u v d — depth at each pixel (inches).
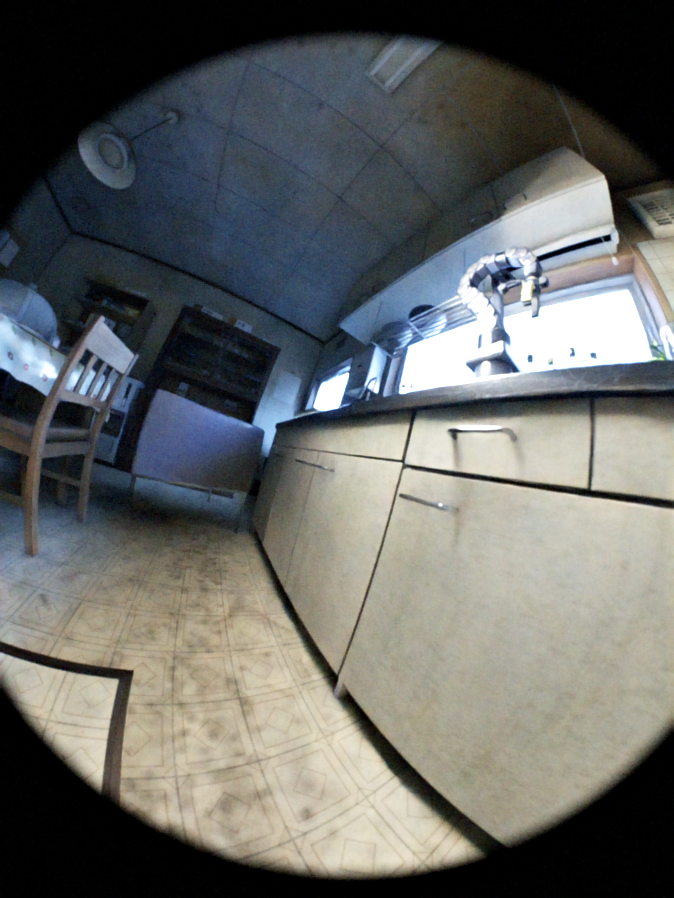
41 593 7.40
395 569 14.09
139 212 32.28
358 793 5.19
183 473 36.01
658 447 4.18
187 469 36.58
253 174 29.19
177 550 30.20
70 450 17.20
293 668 16.79
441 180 26.40
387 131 18.05
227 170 26.82
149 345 64.35
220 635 17.67
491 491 10.52
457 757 5.16
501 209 19.59
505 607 7.87
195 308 65.45
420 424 16.20
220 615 20.76
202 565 29.61
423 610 11.29
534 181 14.02
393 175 28.12
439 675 8.69
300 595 23.20
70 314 36.62
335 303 81.05
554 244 18.60
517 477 9.53
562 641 5.21
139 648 10.82
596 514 6.00
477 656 7.76
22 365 7.55
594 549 5.67
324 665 18.35
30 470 10.05
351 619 15.67
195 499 60.51
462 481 12.15
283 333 100.38
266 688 13.28
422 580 12.15
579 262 19.07
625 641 3.18
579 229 14.33
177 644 13.74
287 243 53.52
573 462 7.36
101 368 18.76
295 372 106.69
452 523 11.87
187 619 17.59
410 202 34.16
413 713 8.45
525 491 9.01
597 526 5.84
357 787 5.66
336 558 19.80
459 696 7.27
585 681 3.59
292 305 87.05
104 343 16.89
